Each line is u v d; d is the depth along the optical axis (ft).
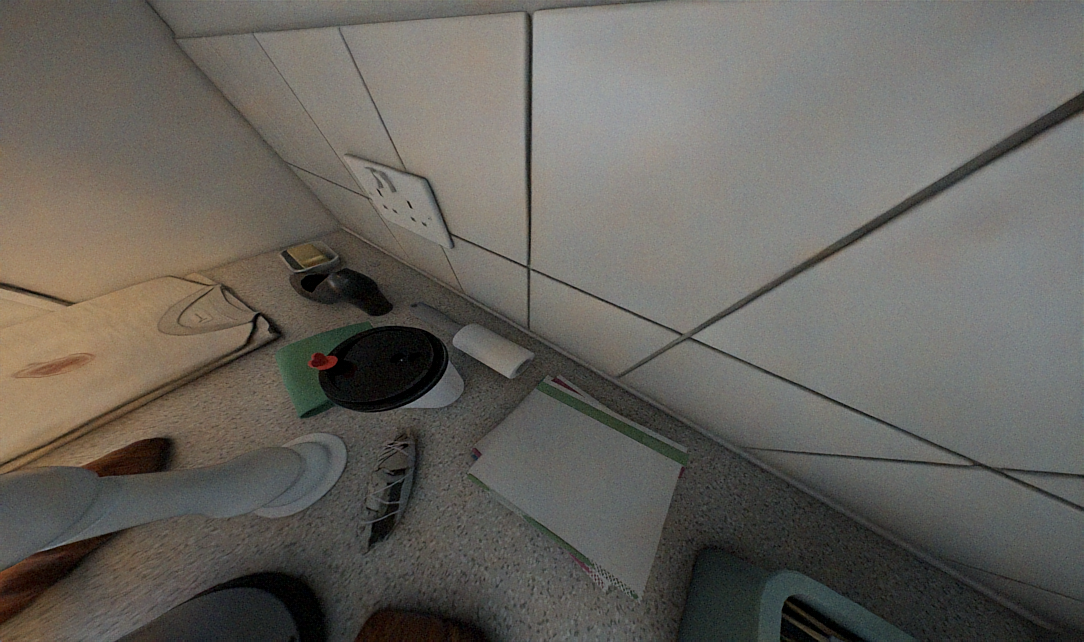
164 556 0.610
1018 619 0.558
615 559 0.550
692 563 0.614
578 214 0.435
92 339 1.018
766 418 0.573
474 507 0.684
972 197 0.193
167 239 1.244
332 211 1.587
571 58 0.273
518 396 0.911
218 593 0.516
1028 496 0.352
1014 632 0.545
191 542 0.628
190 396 0.895
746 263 0.332
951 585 0.593
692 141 0.267
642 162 0.311
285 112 0.828
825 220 0.253
